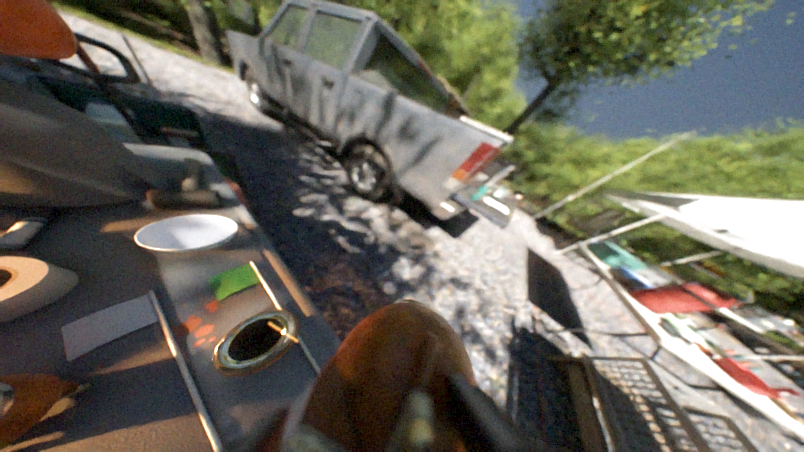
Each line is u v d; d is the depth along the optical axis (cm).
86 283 23.5
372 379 6.7
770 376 270.7
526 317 145.6
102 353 19.7
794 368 324.9
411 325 8.8
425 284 128.8
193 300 26.5
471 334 109.1
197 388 20.3
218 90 315.1
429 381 6.6
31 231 24.7
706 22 425.5
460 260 176.9
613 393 86.8
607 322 196.4
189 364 21.5
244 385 21.9
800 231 194.9
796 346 522.3
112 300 23.2
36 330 19.2
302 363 25.7
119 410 17.5
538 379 103.3
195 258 31.2
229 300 28.3
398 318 9.4
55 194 27.9
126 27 672.8
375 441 5.3
